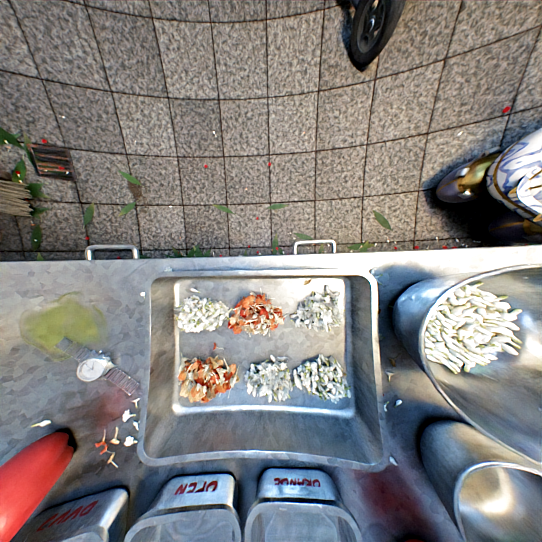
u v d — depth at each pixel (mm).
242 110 947
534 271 198
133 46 952
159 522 255
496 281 233
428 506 284
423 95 918
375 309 225
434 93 917
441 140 926
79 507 287
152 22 944
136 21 946
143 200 995
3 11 967
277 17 924
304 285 270
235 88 942
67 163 993
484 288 248
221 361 279
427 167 934
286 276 267
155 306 243
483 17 902
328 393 256
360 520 289
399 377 275
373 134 932
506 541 264
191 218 992
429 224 950
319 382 251
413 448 280
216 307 264
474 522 267
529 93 912
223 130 956
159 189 988
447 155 929
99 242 1019
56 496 301
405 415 278
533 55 906
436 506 283
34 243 1027
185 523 297
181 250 1007
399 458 282
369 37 838
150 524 255
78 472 299
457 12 903
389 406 278
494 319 251
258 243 988
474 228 946
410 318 207
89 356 281
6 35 972
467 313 242
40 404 295
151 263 278
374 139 933
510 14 900
